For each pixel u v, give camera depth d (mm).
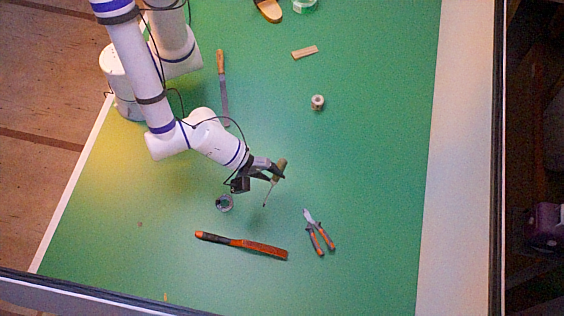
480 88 1386
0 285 1079
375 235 1750
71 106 2830
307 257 1710
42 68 2948
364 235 1750
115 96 1918
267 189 1825
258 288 1660
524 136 2210
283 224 1764
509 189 2251
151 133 1540
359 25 2194
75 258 1697
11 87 2883
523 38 3110
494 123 1152
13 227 2497
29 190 2590
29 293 1109
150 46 1768
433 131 1892
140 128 1936
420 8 2245
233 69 2074
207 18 2199
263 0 2159
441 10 2229
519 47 3076
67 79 2915
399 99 2017
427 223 1698
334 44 2143
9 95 2857
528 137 2162
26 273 977
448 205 1478
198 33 2159
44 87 2887
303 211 1782
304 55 2100
